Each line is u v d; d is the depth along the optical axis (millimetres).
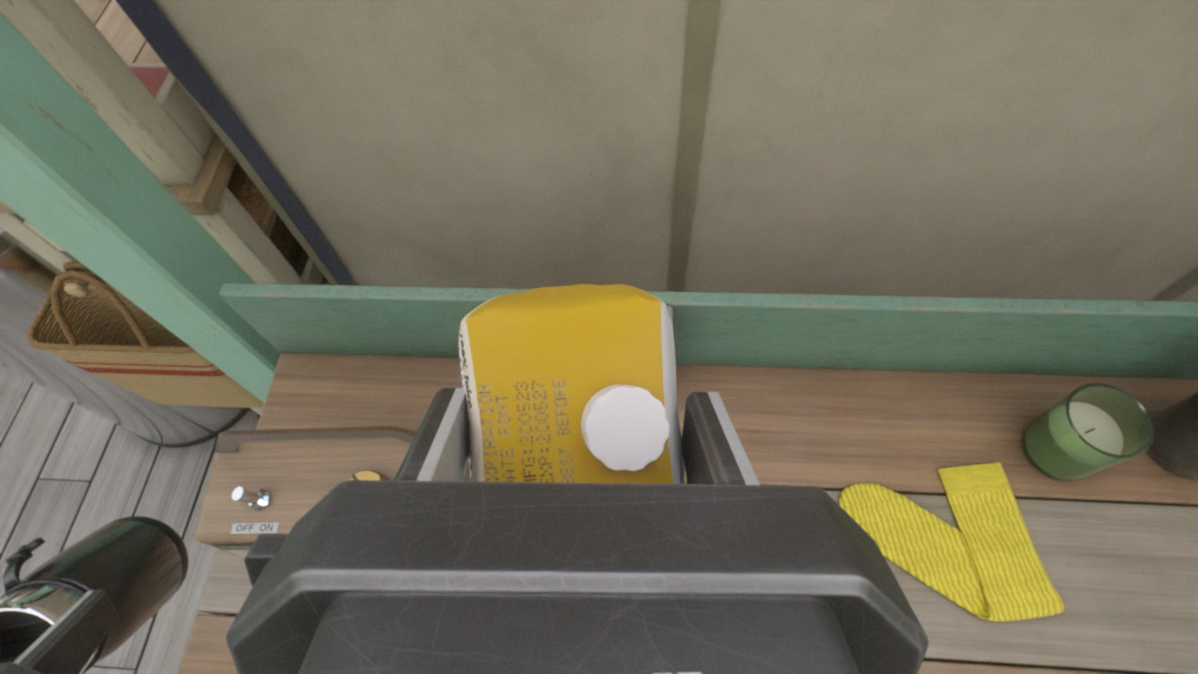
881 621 105
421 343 718
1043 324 604
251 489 551
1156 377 682
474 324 167
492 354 167
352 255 1040
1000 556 602
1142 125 716
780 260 977
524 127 767
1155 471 639
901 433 673
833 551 108
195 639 619
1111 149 748
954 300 596
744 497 119
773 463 666
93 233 659
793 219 891
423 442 154
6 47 538
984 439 665
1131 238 880
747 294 613
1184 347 624
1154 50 639
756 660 92
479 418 169
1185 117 702
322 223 969
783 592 102
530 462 168
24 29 650
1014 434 665
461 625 96
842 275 994
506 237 955
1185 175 774
